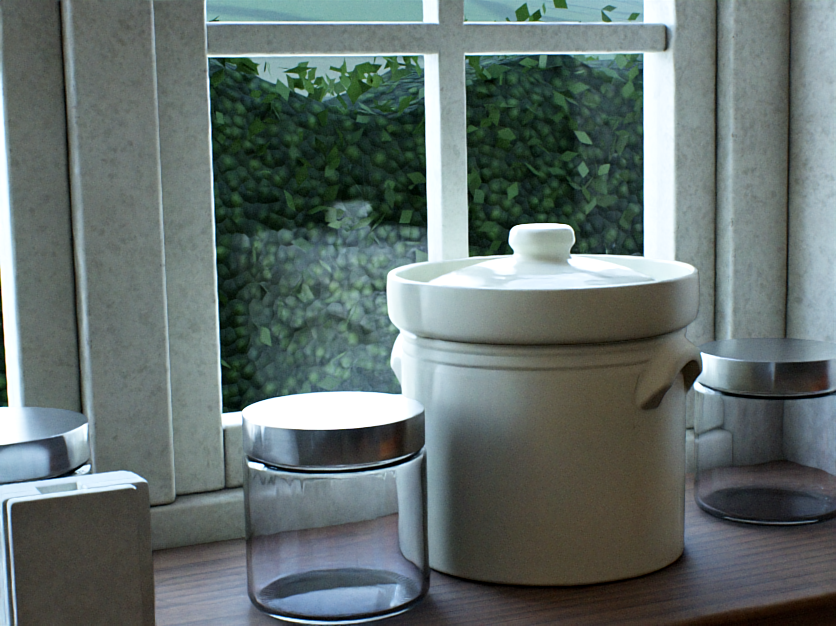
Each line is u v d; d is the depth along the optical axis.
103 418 0.982
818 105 1.152
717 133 1.178
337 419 0.844
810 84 1.159
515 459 0.895
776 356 1.019
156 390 0.995
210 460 1.035
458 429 0.909
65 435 0.829
